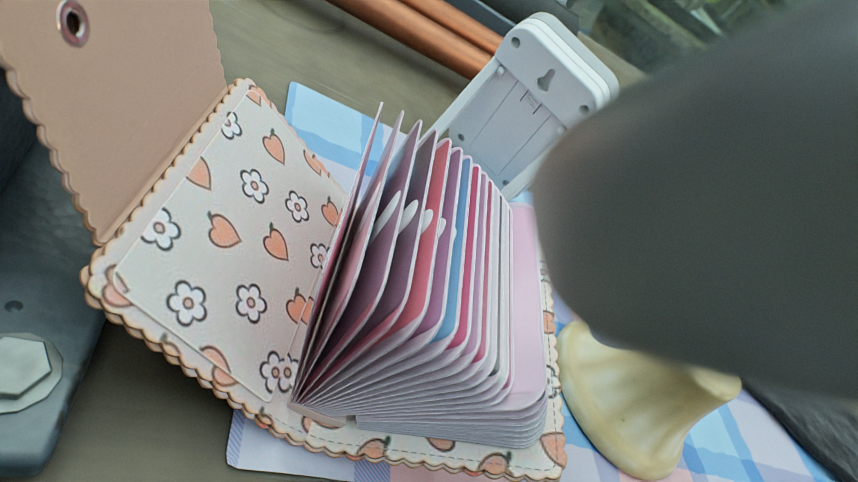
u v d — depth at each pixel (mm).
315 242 213
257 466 166
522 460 173
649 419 248
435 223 170
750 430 337
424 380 155
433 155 189
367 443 177
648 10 1030
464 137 333
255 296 177
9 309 145
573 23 486
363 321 140
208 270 164
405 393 164
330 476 176
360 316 146
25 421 134
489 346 161
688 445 293
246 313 171
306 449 175
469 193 192
